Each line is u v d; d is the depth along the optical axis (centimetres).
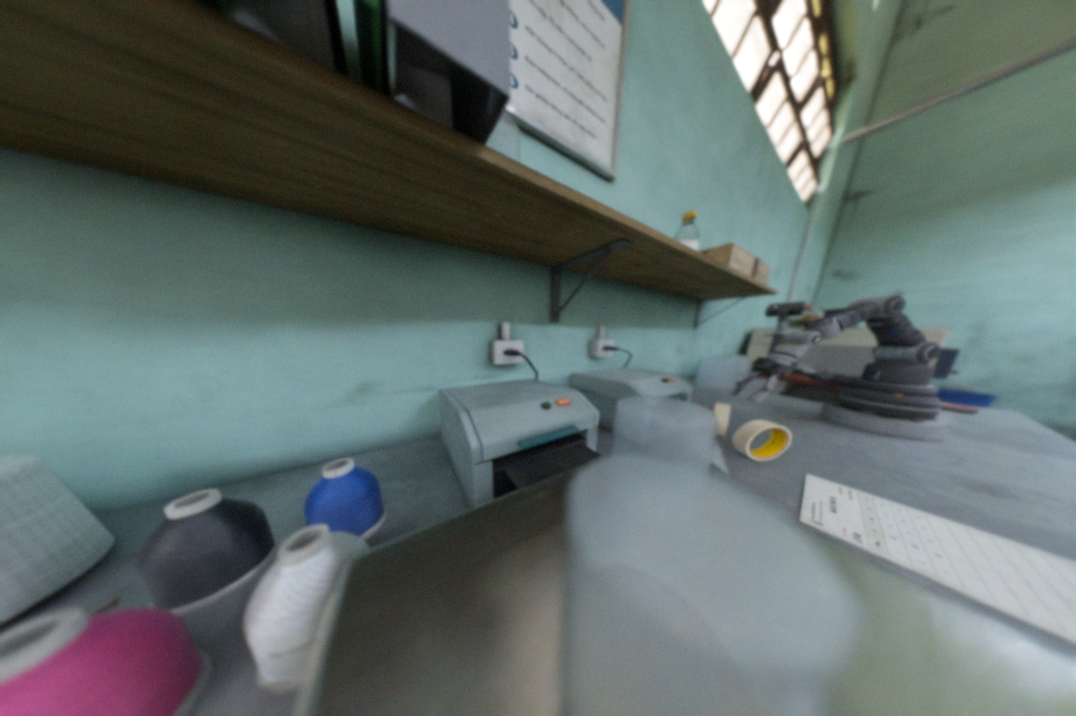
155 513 26.1
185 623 16.3
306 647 13.2
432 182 24.0
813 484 32.0
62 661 9.9
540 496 18.1
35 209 21.4
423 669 8.7
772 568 12.7
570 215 30.4
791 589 11.6
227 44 12.6
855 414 52.2
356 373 37.7
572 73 46.2
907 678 8.6
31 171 21.0
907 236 210.7
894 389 48.9
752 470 35.6
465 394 35.3
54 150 20.2
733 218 103.9
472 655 9.1
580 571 12.4
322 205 28.5
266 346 31.4
